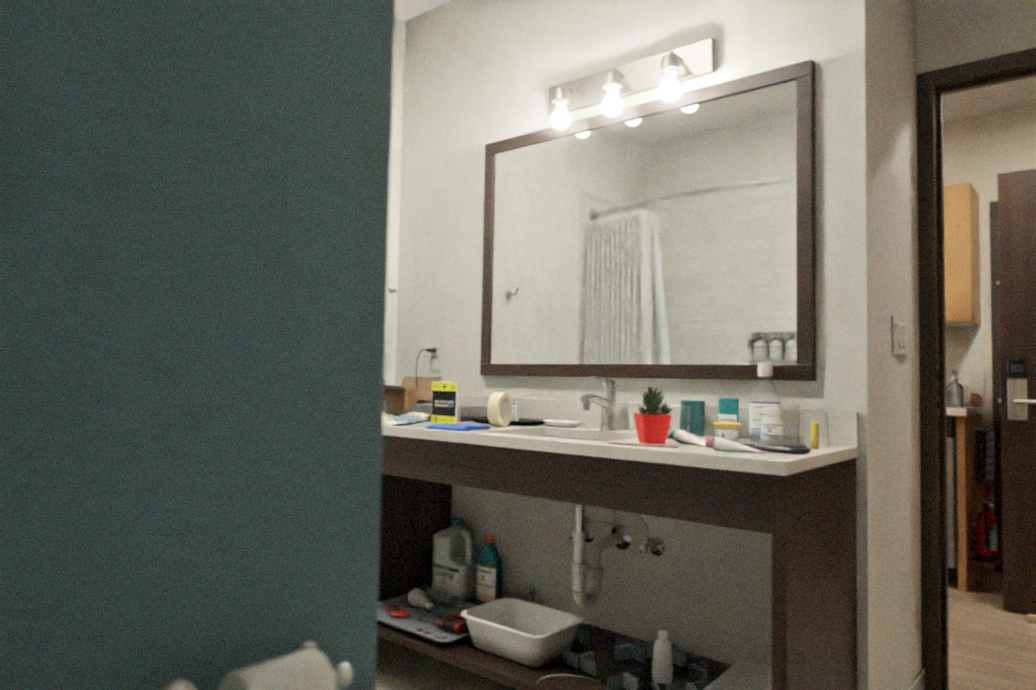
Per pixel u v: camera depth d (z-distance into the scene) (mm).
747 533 2098
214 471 832
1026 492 3259
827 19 2028
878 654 1951
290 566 905
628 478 1772
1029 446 3261
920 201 2424
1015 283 3327
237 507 853
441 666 2550
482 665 2064
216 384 836
